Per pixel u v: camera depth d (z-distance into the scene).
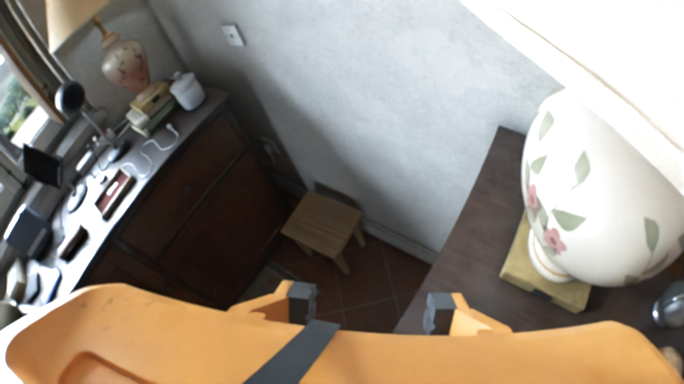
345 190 1.354
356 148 1.019
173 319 0.076
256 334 0.076
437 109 0.662
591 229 0.178
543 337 0.071
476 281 0.412
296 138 1.229
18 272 0.743
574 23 0.060
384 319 1.320
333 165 1.227
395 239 1.422
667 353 0.198
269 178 1.304
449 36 0.488
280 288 0.123
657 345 0.240
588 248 0.186
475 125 0.624
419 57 0.573
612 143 0.169
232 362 0.063
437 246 1.239
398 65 0.626
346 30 0.625
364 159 1.045
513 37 0.081
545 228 0.234
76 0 0.499
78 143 0.965
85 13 0.528
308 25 0.674
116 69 0.762
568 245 0.207
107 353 0.055
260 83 1.037
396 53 0.601
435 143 0.760
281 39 0.773
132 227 0.837
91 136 1.031
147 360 0.057
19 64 0.555
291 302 0.118
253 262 1.426
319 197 1.401
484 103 0.561
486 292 0.398
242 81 1.101
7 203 0.833
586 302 0.315
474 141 0.664
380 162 0.999
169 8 0.932
